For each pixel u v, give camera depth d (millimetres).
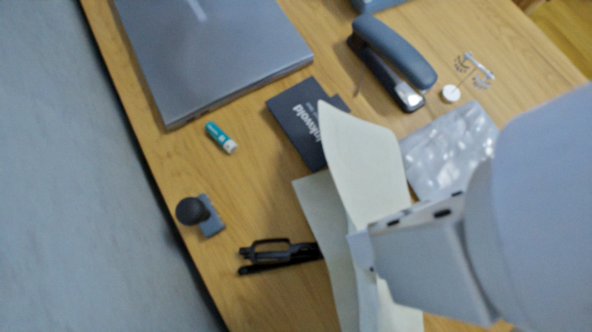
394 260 97
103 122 305
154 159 319
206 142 326
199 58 333
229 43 340
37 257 139
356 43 355
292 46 341
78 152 228
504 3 404
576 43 1318
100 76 369
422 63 296
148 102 339
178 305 249
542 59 377
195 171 316
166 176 313
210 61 332
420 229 81
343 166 235
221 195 309
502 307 65
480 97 354
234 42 341
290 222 303
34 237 144
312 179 314
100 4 383
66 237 167
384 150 285
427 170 311
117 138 320
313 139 311
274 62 333
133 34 342
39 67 234
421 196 306
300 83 331
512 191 53
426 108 347
